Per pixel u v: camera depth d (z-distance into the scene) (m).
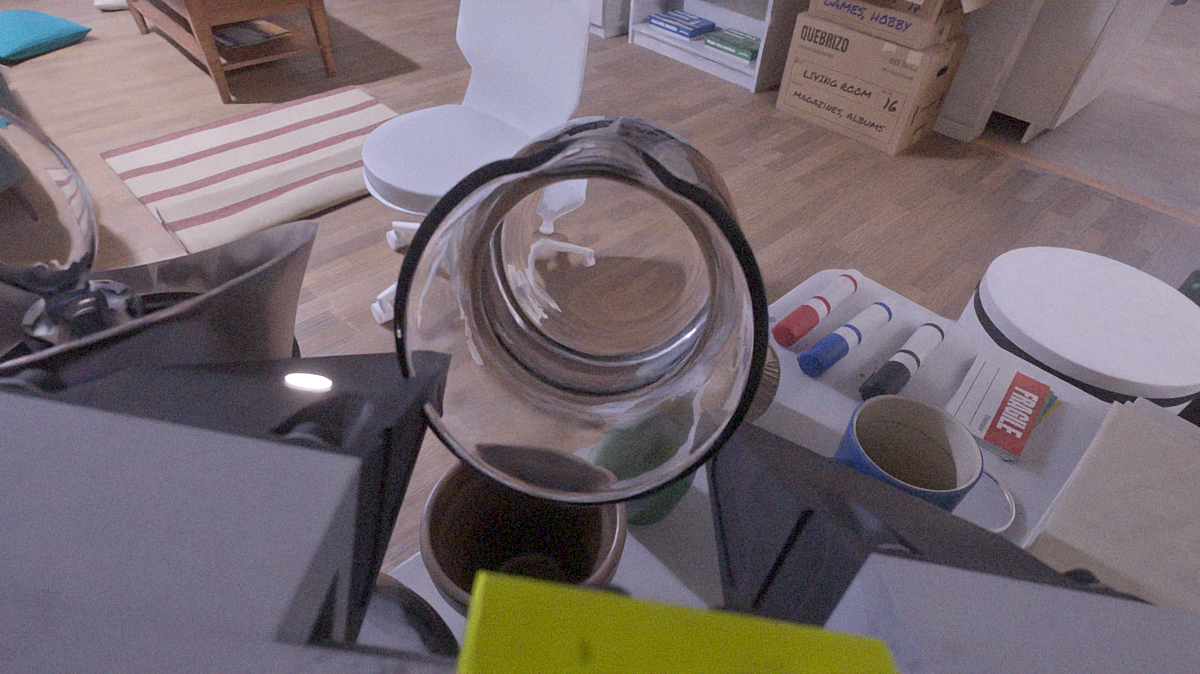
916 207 2.267
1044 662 0.062
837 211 2.223
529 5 1.474
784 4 2.742
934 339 0.601
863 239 2.104
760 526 0.097
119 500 0.052
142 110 2.536
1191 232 2.229
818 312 0.623
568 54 1.400
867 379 0.576
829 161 2.487
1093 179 2.469
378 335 1.674
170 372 0.079
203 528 0.052
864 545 0.075
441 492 0.370
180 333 0.091
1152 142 2.746
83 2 3.405
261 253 0.157
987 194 2.357
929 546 0.080
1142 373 0.821
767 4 2.995
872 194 2.319
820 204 2.252
